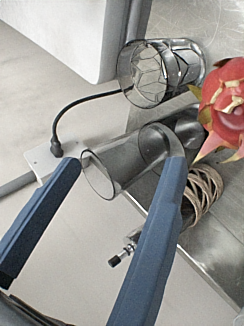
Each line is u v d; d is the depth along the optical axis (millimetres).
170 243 87
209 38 238
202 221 366
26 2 550
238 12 193
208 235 349
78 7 385
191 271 335
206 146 193
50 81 654
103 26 365
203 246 334
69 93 621
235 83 145
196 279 326
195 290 313
